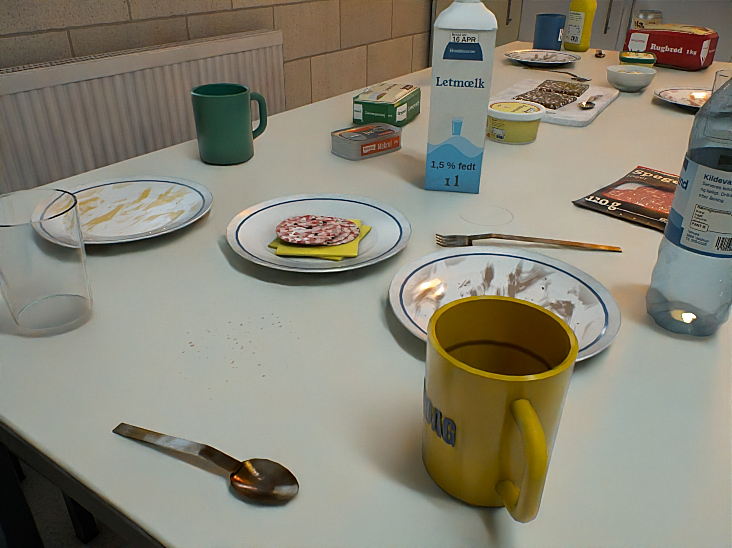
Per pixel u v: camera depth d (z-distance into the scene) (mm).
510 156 893
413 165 854
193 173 816
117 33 1721
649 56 1406
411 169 839
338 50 2554
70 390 428
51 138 1554
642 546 323
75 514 1124
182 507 342
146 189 735
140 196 727
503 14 2864
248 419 404
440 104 714
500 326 367
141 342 479
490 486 331
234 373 446
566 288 538
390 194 757
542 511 342
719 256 448
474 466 327
